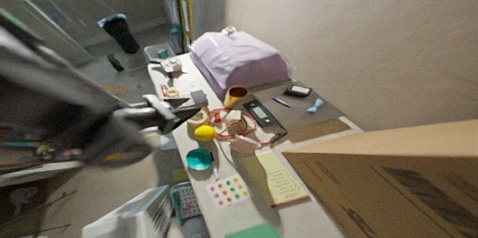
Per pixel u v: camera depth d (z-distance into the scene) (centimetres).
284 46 51.4
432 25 23.5
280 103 43.5
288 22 46.1
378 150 18.6
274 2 47.6
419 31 24.9
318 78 45.0
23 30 15.8
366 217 22.9
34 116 8.5
